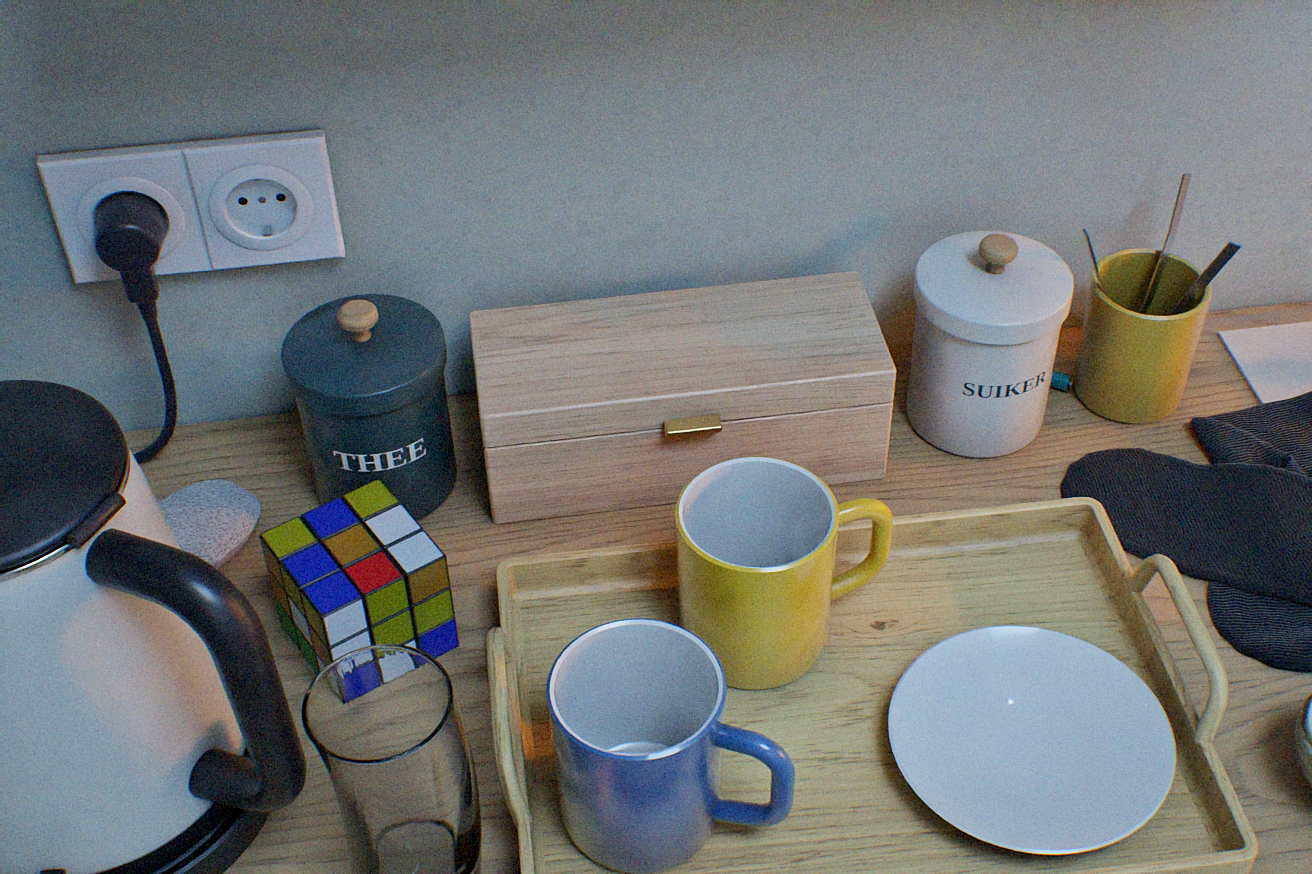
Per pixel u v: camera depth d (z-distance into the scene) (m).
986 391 0.977
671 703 0.823
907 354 1.088
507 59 0.917
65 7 0.859
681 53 0.930
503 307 1.031
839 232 1.030
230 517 0.955
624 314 0.987
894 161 1.001
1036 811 0.815
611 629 0.790
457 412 1.054
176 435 1.042
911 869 0.801
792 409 0.954
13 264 0.958
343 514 0.888
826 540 0.827
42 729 0.718
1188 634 0.913
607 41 0.918
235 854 0.813
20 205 0.933
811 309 0.987
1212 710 0.814
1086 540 0.955
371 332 0.935
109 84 0.892
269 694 0.708
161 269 0.959
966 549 0.952
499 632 0.840
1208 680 0.818
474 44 0.908
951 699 0.863
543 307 0.993
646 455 0.961
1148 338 0.986
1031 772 0.835
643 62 0.930
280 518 0.988
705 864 0.805
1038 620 0.914
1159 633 0.875
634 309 0.990
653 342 0.967
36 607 0.684
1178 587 0.852
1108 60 0.976
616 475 0.968
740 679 0.873
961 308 0.947
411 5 0.887
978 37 0.952
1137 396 1.017
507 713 0.802
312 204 0.943
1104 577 0.933
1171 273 1.025
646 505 0.988
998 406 0.985
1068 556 0.948
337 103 0.919
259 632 0.691
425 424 0.943
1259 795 0.836
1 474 0.694
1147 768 0.823
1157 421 1.038
